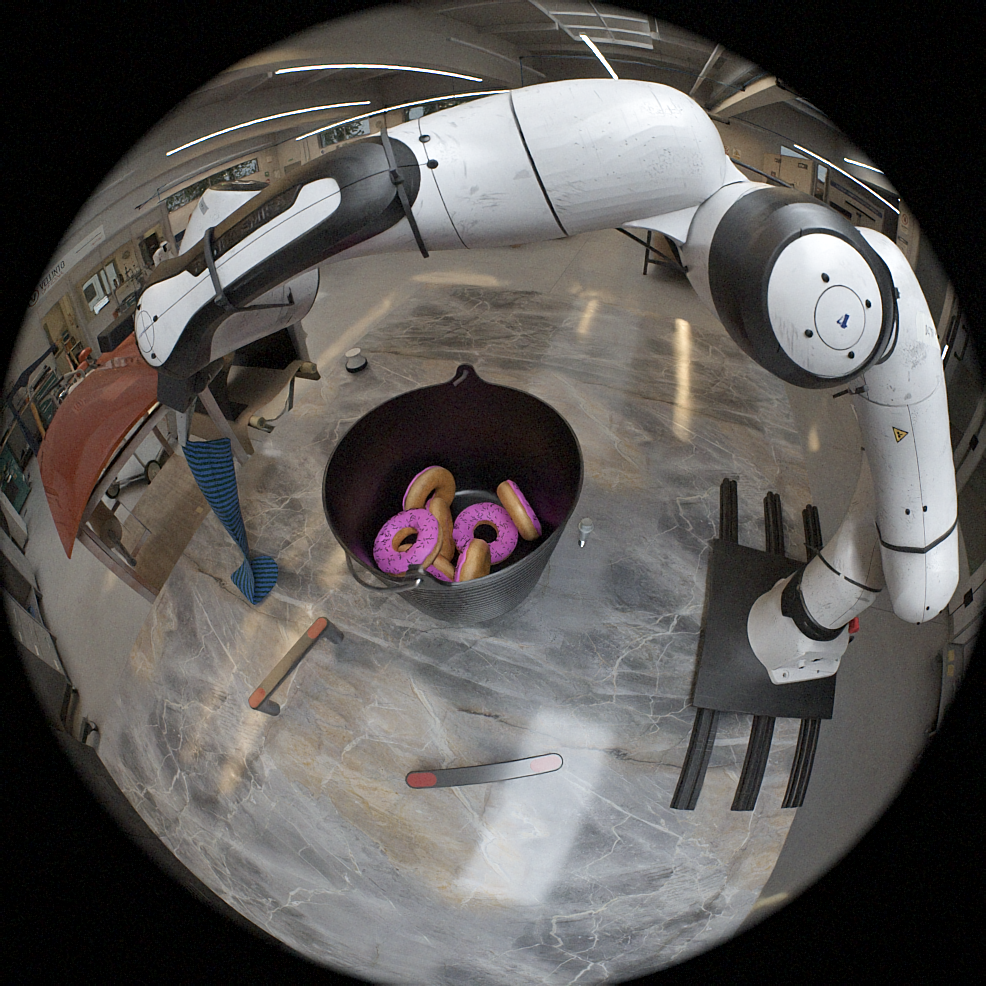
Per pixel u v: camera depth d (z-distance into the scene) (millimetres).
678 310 3064
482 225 176
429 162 138
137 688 482
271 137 7593
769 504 660
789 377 141
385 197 141
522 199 160
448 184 149
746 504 697
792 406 2242
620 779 429
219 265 158
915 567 180
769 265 108
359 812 407
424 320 1190
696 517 688
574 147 130
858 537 310
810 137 3419
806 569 407
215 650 558
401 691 531
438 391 606
